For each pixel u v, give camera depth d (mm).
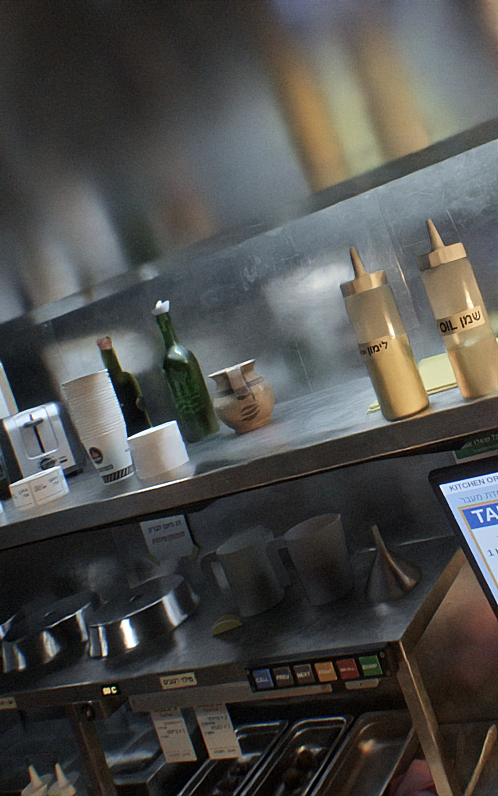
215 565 1814
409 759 1530
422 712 1204
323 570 1435
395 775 1466
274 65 188
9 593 2087
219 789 1657
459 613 1596
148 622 1565
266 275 1658
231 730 1368
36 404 1957
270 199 381
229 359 1722
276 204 403
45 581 2030
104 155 214
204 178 285
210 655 1381
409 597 1337
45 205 246
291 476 1019
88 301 1289
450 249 925
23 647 1652
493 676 1586
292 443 1063
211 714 1381
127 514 1133
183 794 1607
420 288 1532
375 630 1253
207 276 1714
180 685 1367
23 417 1588
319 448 997
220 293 1708
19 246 293
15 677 1617
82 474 1594
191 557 1831
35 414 1599
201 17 147
